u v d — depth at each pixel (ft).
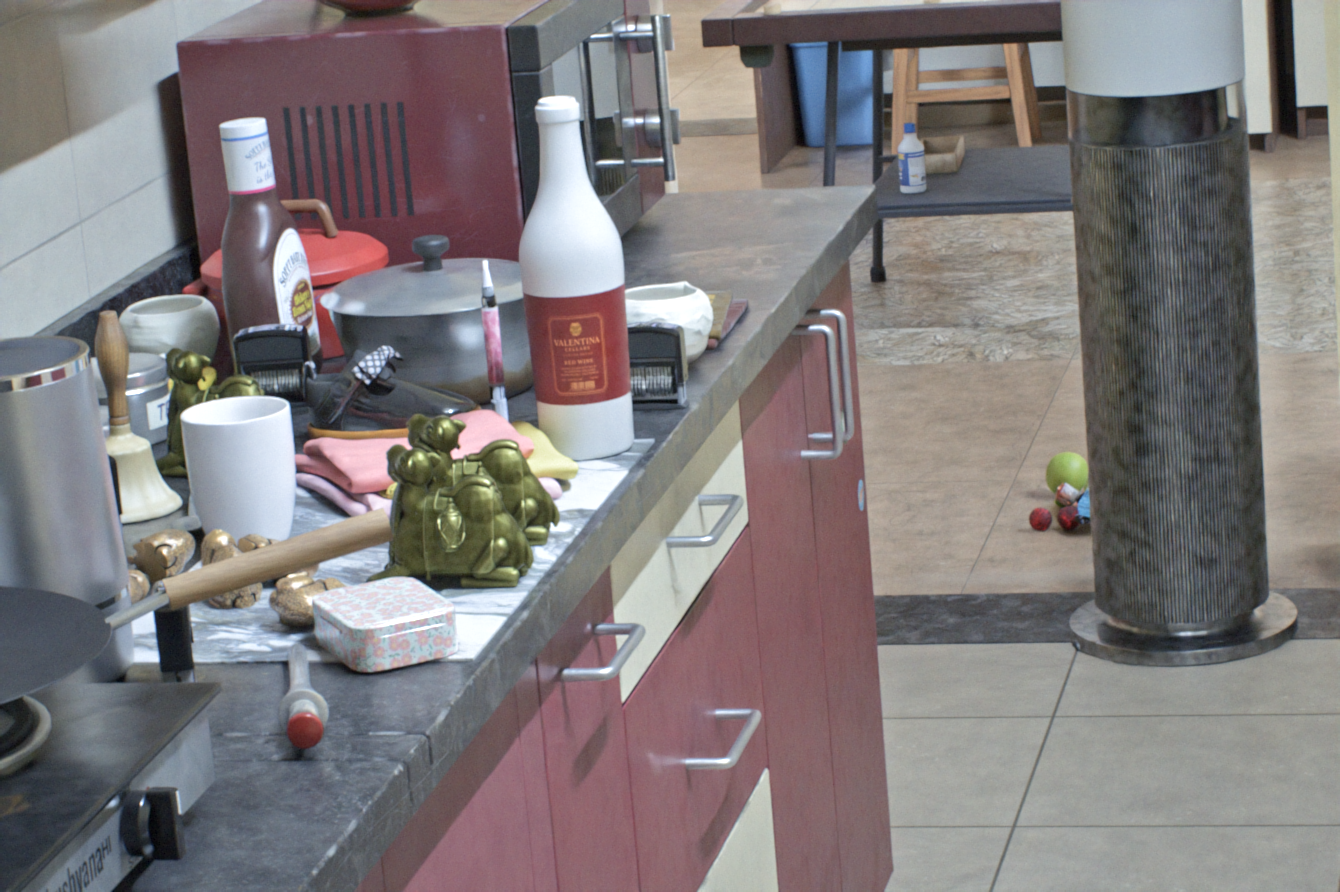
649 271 12.070
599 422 9.775
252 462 9.087
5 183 10.640
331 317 10.590
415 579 8.507
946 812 15.155
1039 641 17.174
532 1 11.881
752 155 29.700
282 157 11.693
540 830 9.071
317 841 7.228
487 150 11.548
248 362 10.623
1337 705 16.009
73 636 7.242
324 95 11.611
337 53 11.566
